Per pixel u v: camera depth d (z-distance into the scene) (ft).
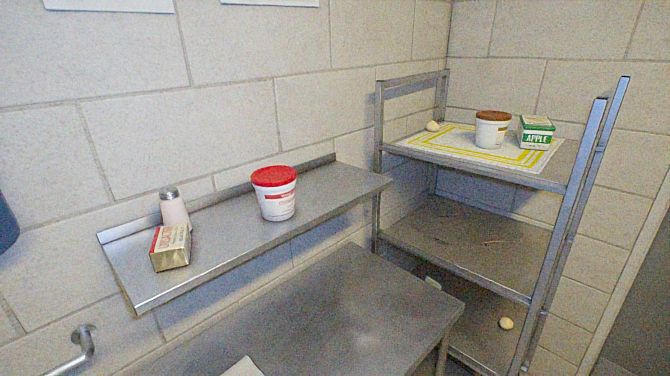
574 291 4.559
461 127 4.311
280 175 2.464
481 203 5.159
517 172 2.906
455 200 5.123
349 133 3.817
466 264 3.677
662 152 3.461
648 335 4.319
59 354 2.328
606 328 4.407
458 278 5.275
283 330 3.085
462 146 3.580
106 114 2.107
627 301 4.369
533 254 3.808
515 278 3.445
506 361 3.918
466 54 4.592
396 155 4.647
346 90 3.564
